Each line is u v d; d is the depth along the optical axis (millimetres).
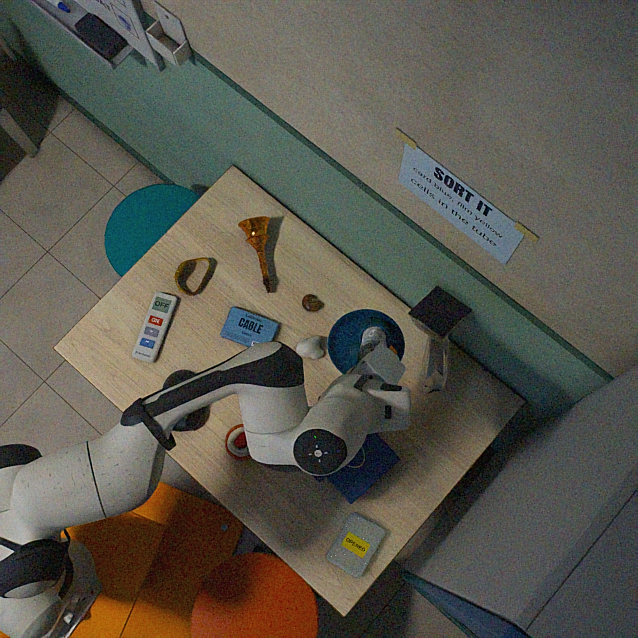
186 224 1900
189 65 1599
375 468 1664
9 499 1164
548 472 1178
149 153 2548
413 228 1432
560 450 1241
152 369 1815
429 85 1010
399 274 1704
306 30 1128
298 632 1936
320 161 1502
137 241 2204
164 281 1867
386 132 1205
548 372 1529
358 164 1384
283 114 1449
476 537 1343
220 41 1387
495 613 807
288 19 1140
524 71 850
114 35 1702
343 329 1528
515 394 1769
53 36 2221
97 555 1789
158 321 1820
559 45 779
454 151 1100
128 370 1817
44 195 2744
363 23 1004
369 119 1211
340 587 1682
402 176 1286
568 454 1139
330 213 1709
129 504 1135
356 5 983
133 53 1807
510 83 885
